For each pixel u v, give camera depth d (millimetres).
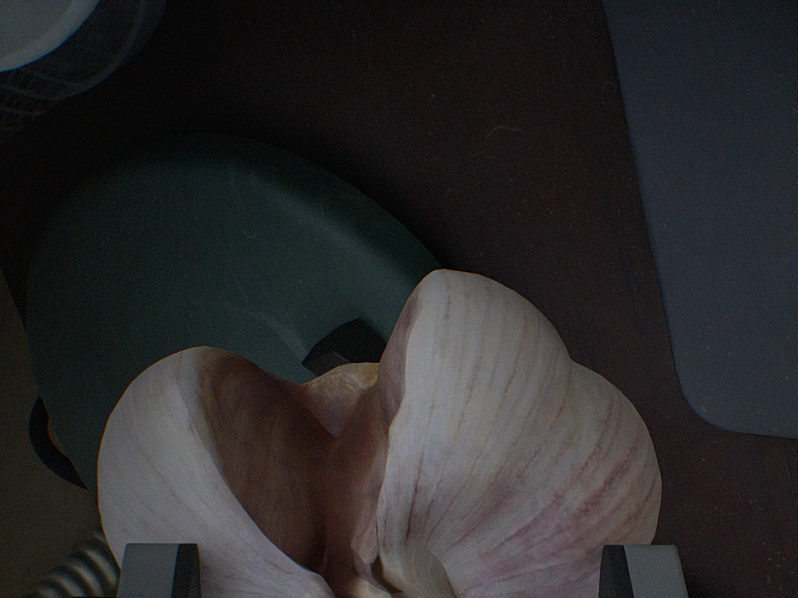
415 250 409
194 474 199
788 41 323
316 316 413
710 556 428
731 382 369
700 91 337
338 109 407
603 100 376
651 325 401
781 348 359
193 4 409
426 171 406
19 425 603
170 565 191
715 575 431
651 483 214
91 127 443
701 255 356
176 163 415
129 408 207
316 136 414
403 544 199
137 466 203
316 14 396
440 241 414
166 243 422
